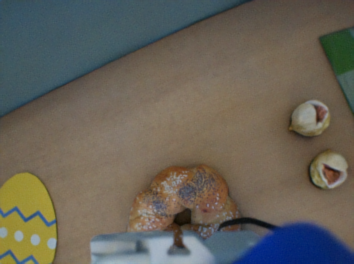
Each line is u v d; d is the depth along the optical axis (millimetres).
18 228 304
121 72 288
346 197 239
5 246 307
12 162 311
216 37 268
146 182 278
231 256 67
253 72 260
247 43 262
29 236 301
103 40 261
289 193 249
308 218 245
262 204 254
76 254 290
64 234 294
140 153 280
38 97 312
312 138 247
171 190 246
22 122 311
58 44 246
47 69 273
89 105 294
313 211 244
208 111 267
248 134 259
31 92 299
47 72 277
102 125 290
